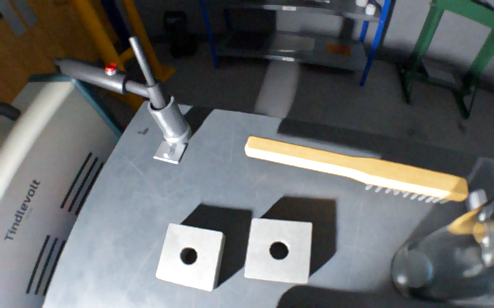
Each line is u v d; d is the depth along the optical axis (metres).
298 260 0.188
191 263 0.214
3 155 0.208
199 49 1.999
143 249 0.226
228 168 0.275
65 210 0.287
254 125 0.308
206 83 1.688
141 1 1.791
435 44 1.319
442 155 0.242
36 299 0.211
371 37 1.531
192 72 1.796
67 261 0.218
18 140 0.218
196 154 0.292
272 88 1.573
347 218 0.221
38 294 0.217
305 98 1.484
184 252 0.213
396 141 0.266
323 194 0.241
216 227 0.234
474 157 0.230
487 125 1.157
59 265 0.215
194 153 0.293
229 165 0.277
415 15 1.219
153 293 0.197
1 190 0.180
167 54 2.033
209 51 1.954
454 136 1.160
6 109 0.226
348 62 1.430
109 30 1.790
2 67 0.918
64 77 0.277
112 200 0.265
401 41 1.445
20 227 0.205
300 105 1.453
